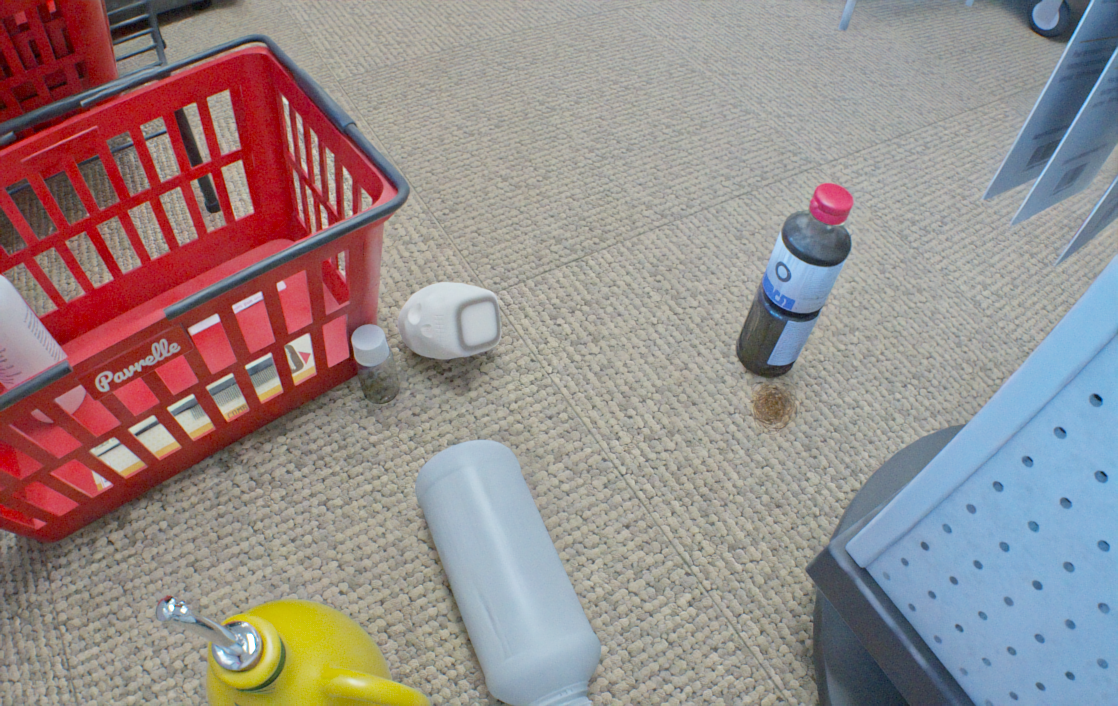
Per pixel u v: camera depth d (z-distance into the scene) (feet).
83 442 1.519
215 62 2.004
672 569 1.849
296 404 2.054
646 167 2.876
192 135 2.327
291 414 2.080
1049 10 4.030
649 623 1.755
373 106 3.074
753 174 2.894
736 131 3.083
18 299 1.712
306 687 1.140
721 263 2.556
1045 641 0.973
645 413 2.148
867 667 1.579
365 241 1.674
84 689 1.527
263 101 2.156
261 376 2.125
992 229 2.802
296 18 3.615
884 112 3.303
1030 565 0.959
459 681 1.641
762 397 2.191
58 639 1.596
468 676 1.650
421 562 1.826
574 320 2.356
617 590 1.807
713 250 2.595
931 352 2.354
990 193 0.941
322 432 2.049
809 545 1.901
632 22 3.684
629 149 2.946
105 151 1.926
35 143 1.766
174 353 1.464
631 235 2.619
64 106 1.960
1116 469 0.772
